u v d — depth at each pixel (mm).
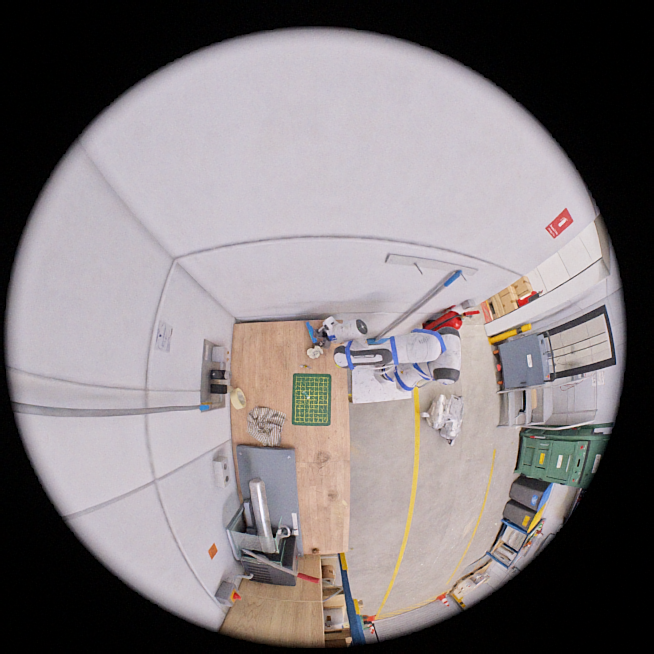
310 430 890
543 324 1365
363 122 159
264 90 88
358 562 1088
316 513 735
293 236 482
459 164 187
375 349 606
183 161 185
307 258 589
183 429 494
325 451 856
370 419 1723
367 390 1137
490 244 400
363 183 305
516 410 1622
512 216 246
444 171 222
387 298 902
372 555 1126
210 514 452
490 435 1563
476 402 1722
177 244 422
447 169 214
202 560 233
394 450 1616
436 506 1327
